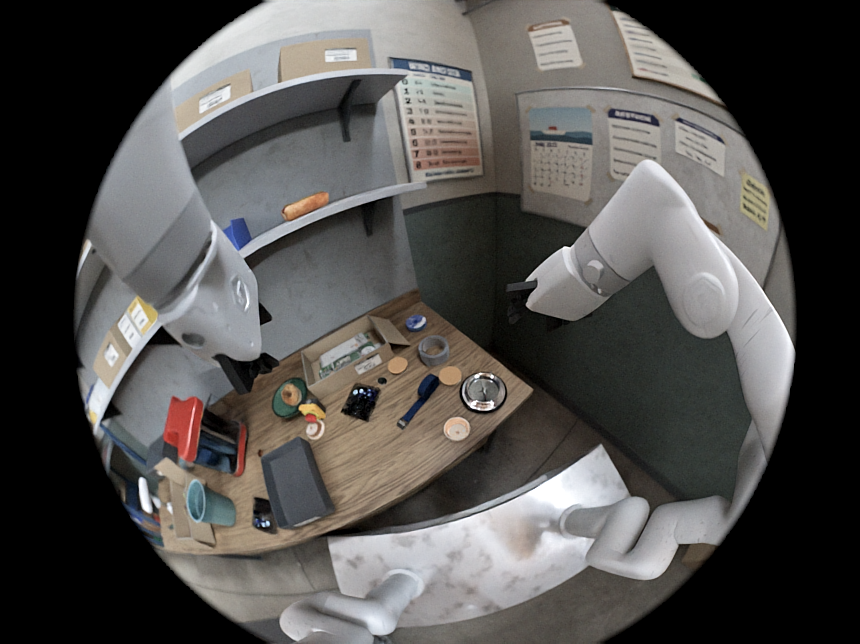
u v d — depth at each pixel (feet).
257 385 2.247
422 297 3.496
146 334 0.533
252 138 0.946
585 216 2.144
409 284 3.156
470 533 1.266
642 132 0.777
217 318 0.280
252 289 0.496
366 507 1.248
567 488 1.391
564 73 0.917
